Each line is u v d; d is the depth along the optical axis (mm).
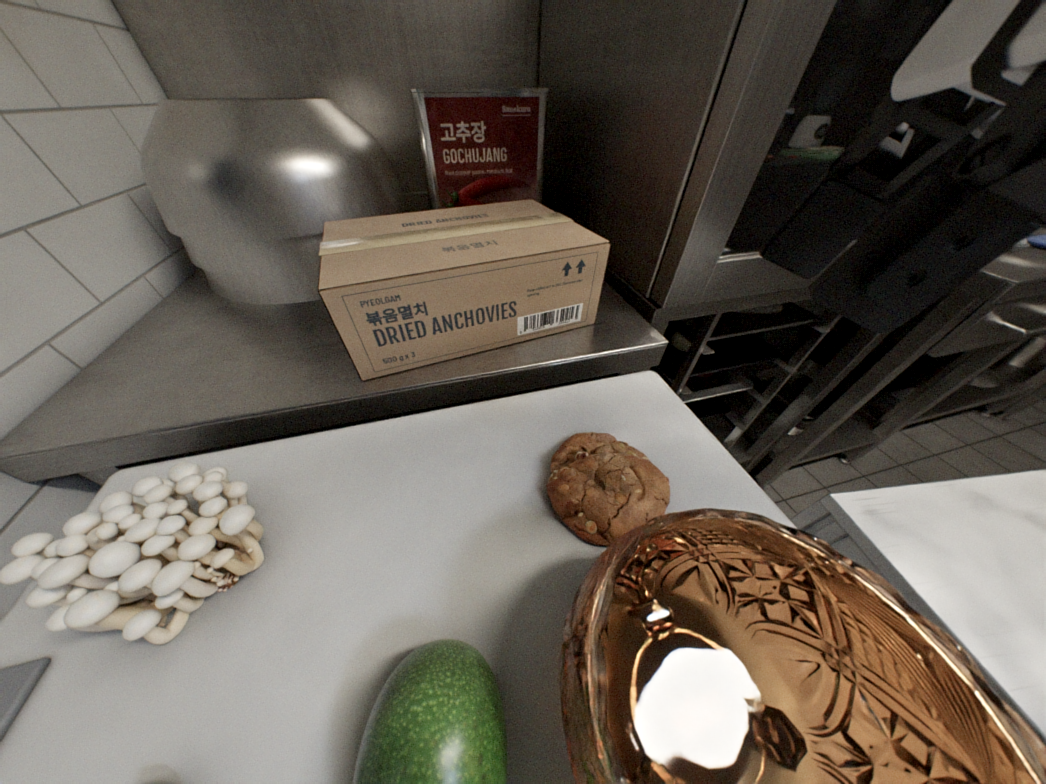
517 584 223
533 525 253
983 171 80
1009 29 85
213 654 195
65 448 316
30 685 183
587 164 605
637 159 466
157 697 182
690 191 388
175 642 200
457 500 269
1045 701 229
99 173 470
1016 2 87
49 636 202
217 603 215
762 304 542
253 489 277
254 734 171
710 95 337
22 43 404
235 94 653
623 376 387
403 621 207
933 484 356
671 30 369
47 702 180
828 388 865
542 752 166
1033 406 1510
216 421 340
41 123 408
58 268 397
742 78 305
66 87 447
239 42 610
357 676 188
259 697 181
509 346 431
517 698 181
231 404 353
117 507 188
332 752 166
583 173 625
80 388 373
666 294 463
